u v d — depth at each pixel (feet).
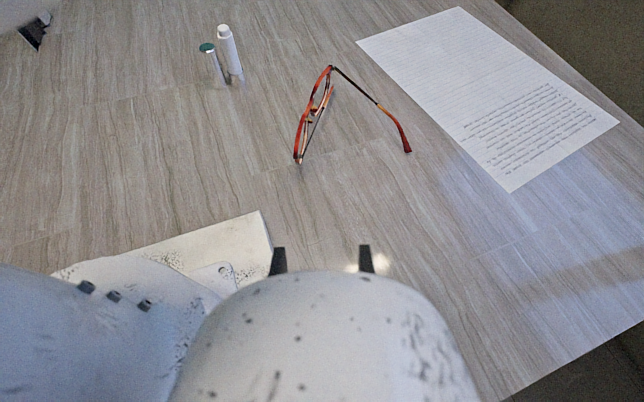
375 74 1.258
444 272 0.848
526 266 0.868
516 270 0.860
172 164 0.989
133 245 0.847
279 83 1.204
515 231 0.922
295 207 0.930
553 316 0.801
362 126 1.109
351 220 0.916
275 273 0.311
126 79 1.177
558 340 0.772
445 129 1.119
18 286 0.261
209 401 0.171
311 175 0.991
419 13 1.503
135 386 0.365
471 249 0.886
